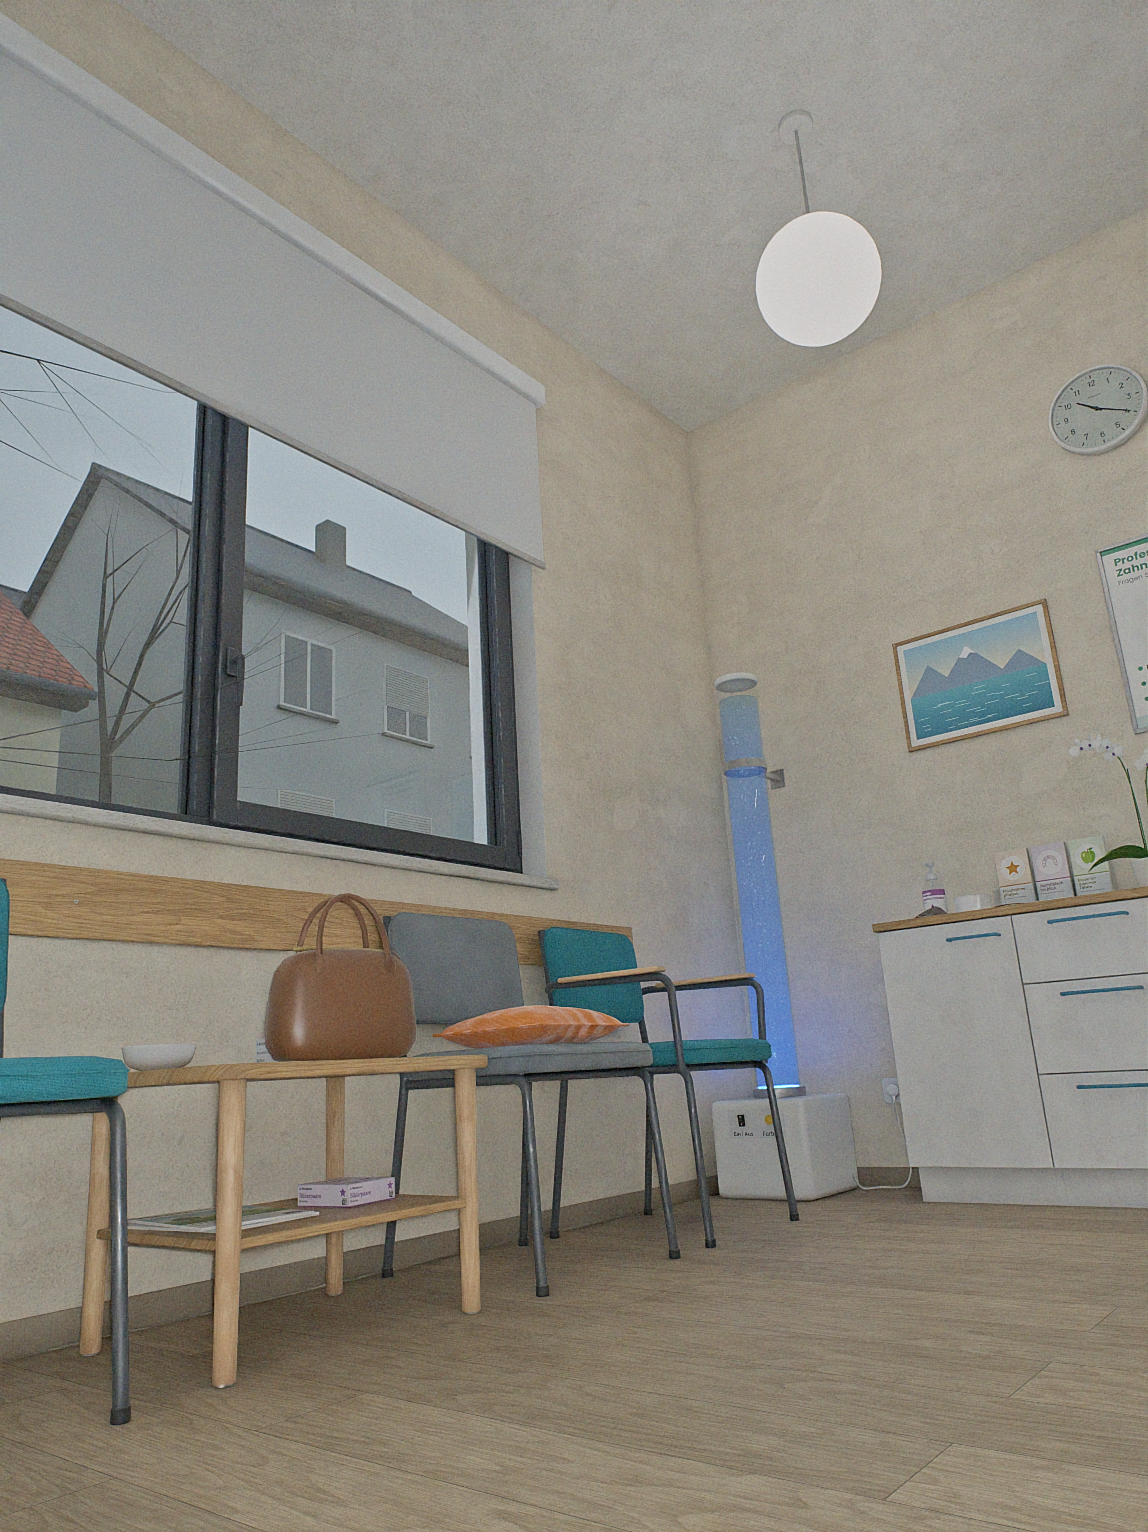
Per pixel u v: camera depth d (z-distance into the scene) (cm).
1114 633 330.9
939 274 374.0
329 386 287.0
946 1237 245.6
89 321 233.1
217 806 245.1
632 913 349.9
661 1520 101.5
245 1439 132.2
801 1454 116.3
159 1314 202.1
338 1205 196.6
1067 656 340.1
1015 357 369.3
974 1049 298.5
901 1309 179.3
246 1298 216.3
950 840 353.6
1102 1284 189.0
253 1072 166.6
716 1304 191.1
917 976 312.4
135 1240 176.7
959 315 385.9
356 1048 194.4
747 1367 150.6
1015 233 357.2
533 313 381.5
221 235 268.7
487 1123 279.1
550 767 333.0
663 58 287.9
